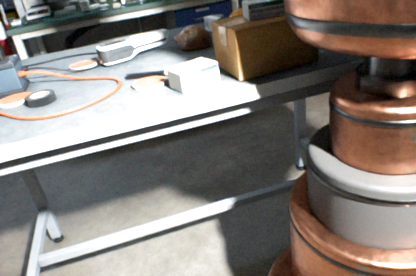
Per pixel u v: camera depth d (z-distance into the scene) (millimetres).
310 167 757
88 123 704
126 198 1791
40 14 2410
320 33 559
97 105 783
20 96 891
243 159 1954
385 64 626
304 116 1653
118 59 1041
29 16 2394
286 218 1511
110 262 1433
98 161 2158
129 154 2180
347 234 722
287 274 955
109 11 2267
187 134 2306
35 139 680
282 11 798
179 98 755
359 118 638
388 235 675
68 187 1954
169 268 1364
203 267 1346
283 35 778
